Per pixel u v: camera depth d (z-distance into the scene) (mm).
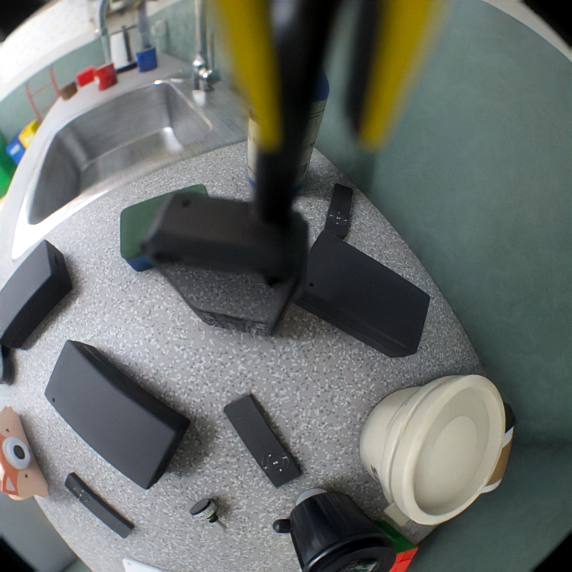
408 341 165
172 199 69
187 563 89
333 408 174
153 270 197
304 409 171
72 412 106
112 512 96
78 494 90
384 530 112
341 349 194
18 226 181
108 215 212
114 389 121
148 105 437
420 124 154
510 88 58
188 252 65
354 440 165
